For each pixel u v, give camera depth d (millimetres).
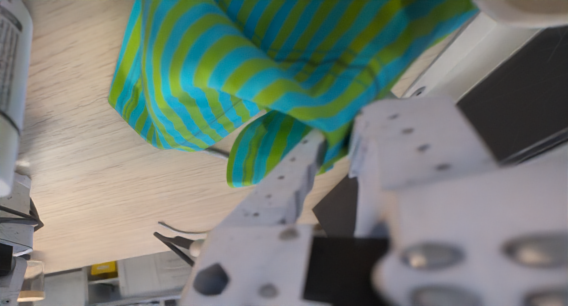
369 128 54
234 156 98
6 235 124
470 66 123
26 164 163
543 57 102
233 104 114
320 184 252
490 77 119
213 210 282
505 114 117
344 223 261
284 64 74
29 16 83
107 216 260
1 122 52
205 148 161
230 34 58
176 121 109
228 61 59
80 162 168
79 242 329
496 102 119
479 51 118
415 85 138
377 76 57
